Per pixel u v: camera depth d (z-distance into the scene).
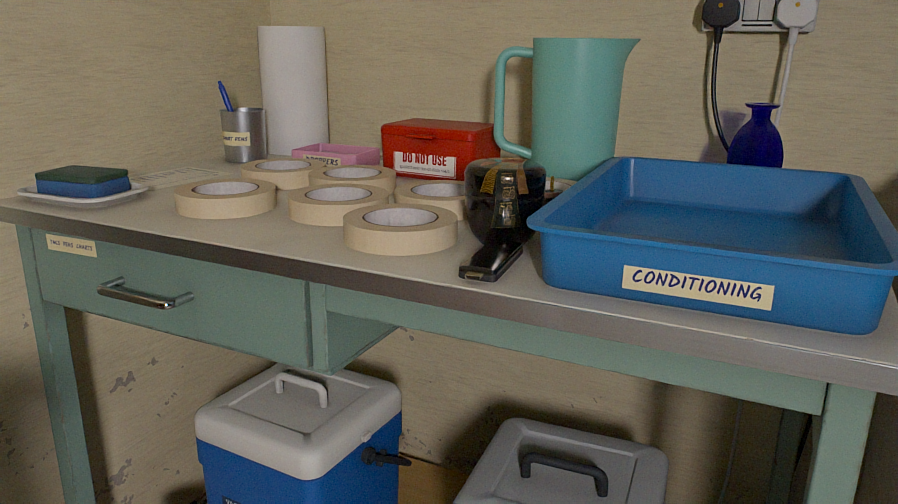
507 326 0.611
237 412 1.044
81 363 1.075
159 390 1.226
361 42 1.277
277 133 1.222
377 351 1.450
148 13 1.098
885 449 0.847
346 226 0.700
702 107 1.047
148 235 0.749
